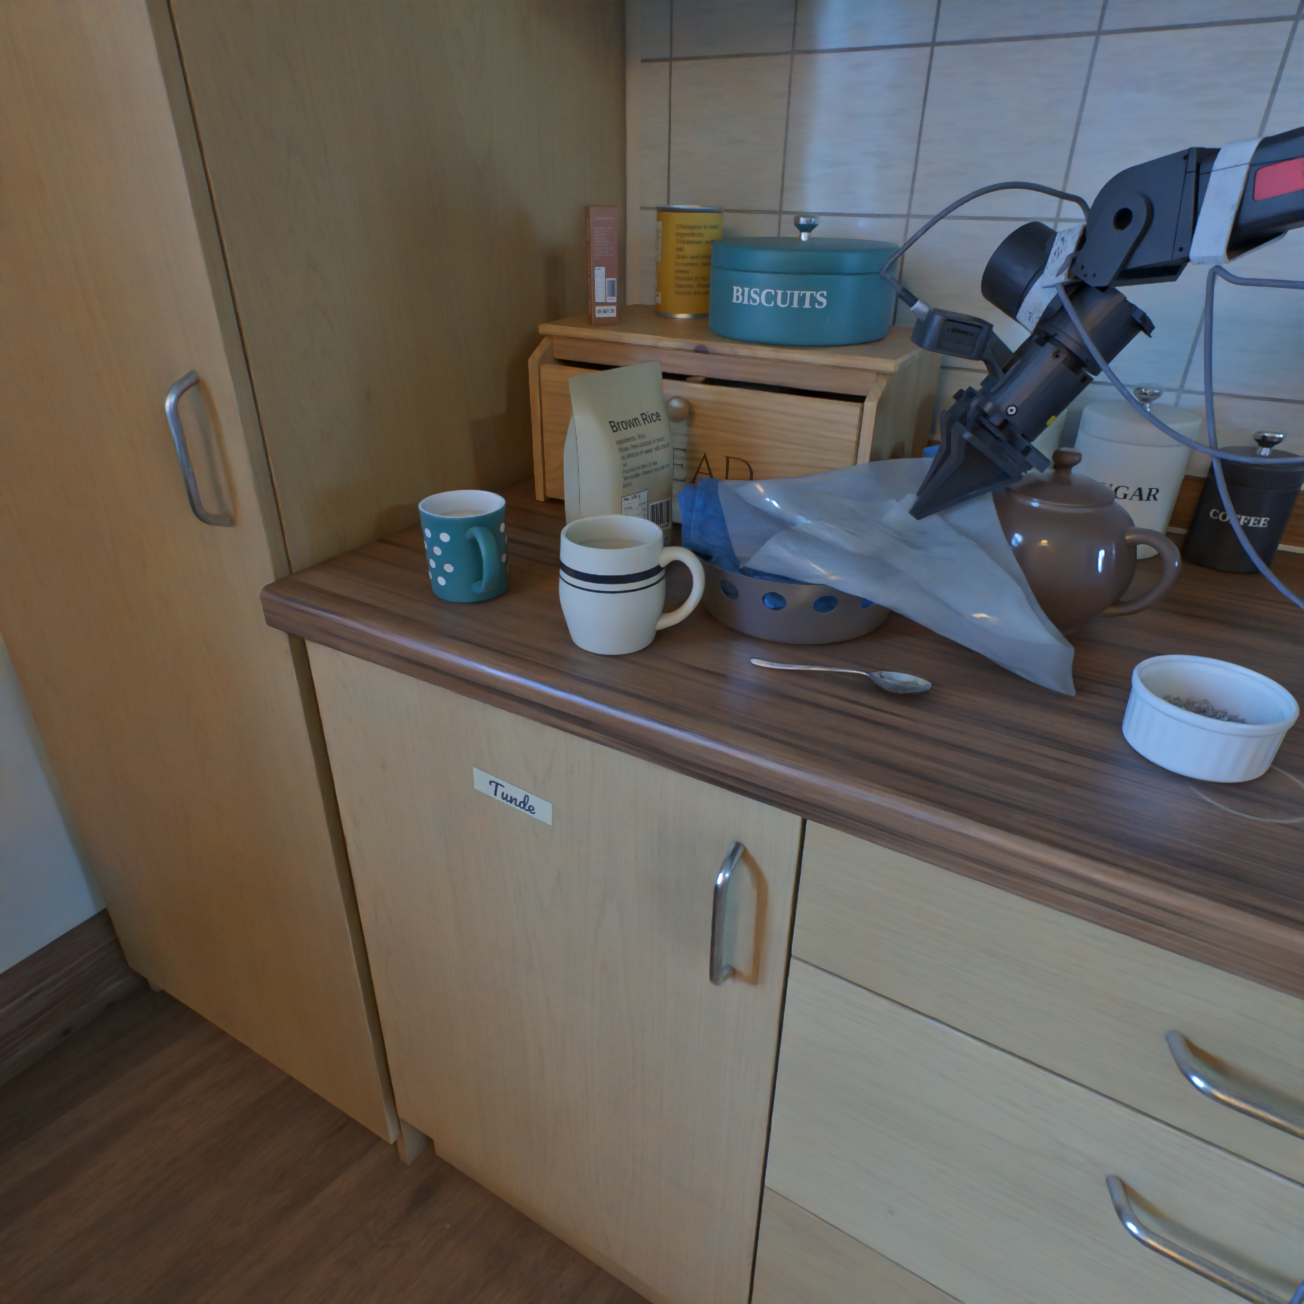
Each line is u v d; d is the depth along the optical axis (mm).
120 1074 1377
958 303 966
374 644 733
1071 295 634
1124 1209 568
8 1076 1367
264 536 785
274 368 748
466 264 906
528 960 847
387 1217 1193
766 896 647
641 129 1067
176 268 697
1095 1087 566
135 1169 1250
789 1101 730
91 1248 1162
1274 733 528
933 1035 618
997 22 853
